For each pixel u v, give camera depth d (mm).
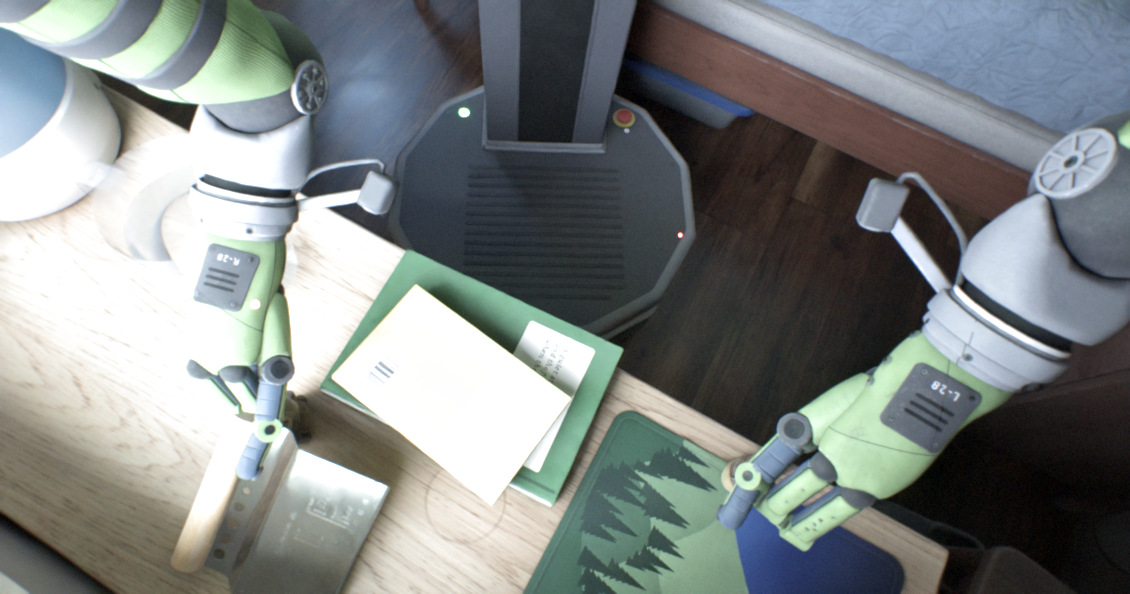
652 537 520
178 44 269
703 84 1372
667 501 531
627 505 528
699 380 1318
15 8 214
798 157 1551
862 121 1238
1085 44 943
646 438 551
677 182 1196
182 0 258
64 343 558
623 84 1610
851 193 1518
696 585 507
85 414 536
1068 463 1060
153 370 553
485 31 919
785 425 355
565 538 516
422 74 1588
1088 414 917
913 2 1011
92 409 538
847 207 1502
